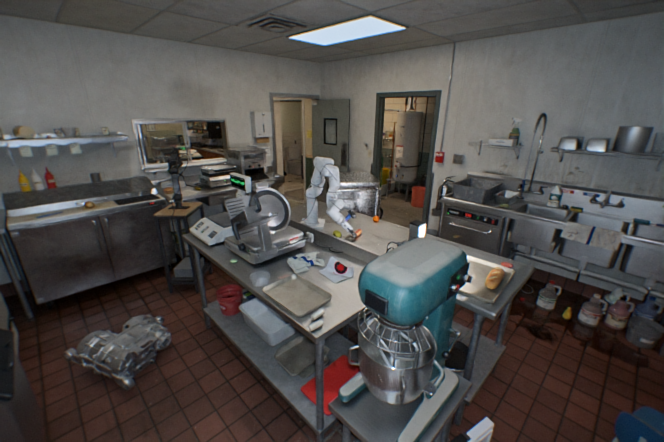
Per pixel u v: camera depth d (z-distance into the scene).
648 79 2.560
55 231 2.732
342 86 4.925
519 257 3.617
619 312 2.686
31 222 2.597
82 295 3.162
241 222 1.833
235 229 1.819
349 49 4.015
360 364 1.262
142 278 3.491
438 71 3.782
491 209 3.056
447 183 3.926
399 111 6.779
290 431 1.840
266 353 2.137
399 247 1.277
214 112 4.129
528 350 2.485
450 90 3.732
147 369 2.270
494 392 2.109
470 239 3.308
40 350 2.439
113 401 2.019
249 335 2.307
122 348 2.134
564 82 2.951
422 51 3.865
